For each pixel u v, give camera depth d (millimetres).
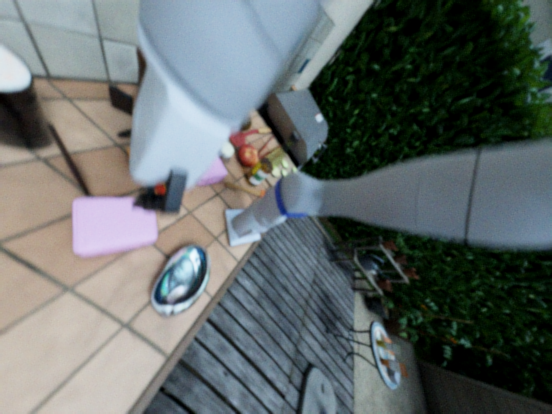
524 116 1436
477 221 145
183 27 84
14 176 305
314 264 2148
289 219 2120
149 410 883
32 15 312
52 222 310
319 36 1090
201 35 84
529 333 2434
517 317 2414
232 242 487
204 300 407
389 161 2000
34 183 314
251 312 1346
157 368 329
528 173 130
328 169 2434
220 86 99
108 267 328
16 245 283
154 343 335
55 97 375
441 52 1484
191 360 1026
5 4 290
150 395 315
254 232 446
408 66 1518
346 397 1738
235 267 486
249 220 426
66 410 267
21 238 288
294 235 2073
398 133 1829
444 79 1493
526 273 2066
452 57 1429
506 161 139
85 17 347
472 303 2585
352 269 2809
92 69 410
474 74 1447
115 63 427
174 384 957
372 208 211
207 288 419
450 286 2555
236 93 105
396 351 1467
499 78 1401
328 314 1983
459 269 2319
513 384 3153
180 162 133
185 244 418
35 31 325
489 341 2775
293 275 1866
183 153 125
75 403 272
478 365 3254
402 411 2288
